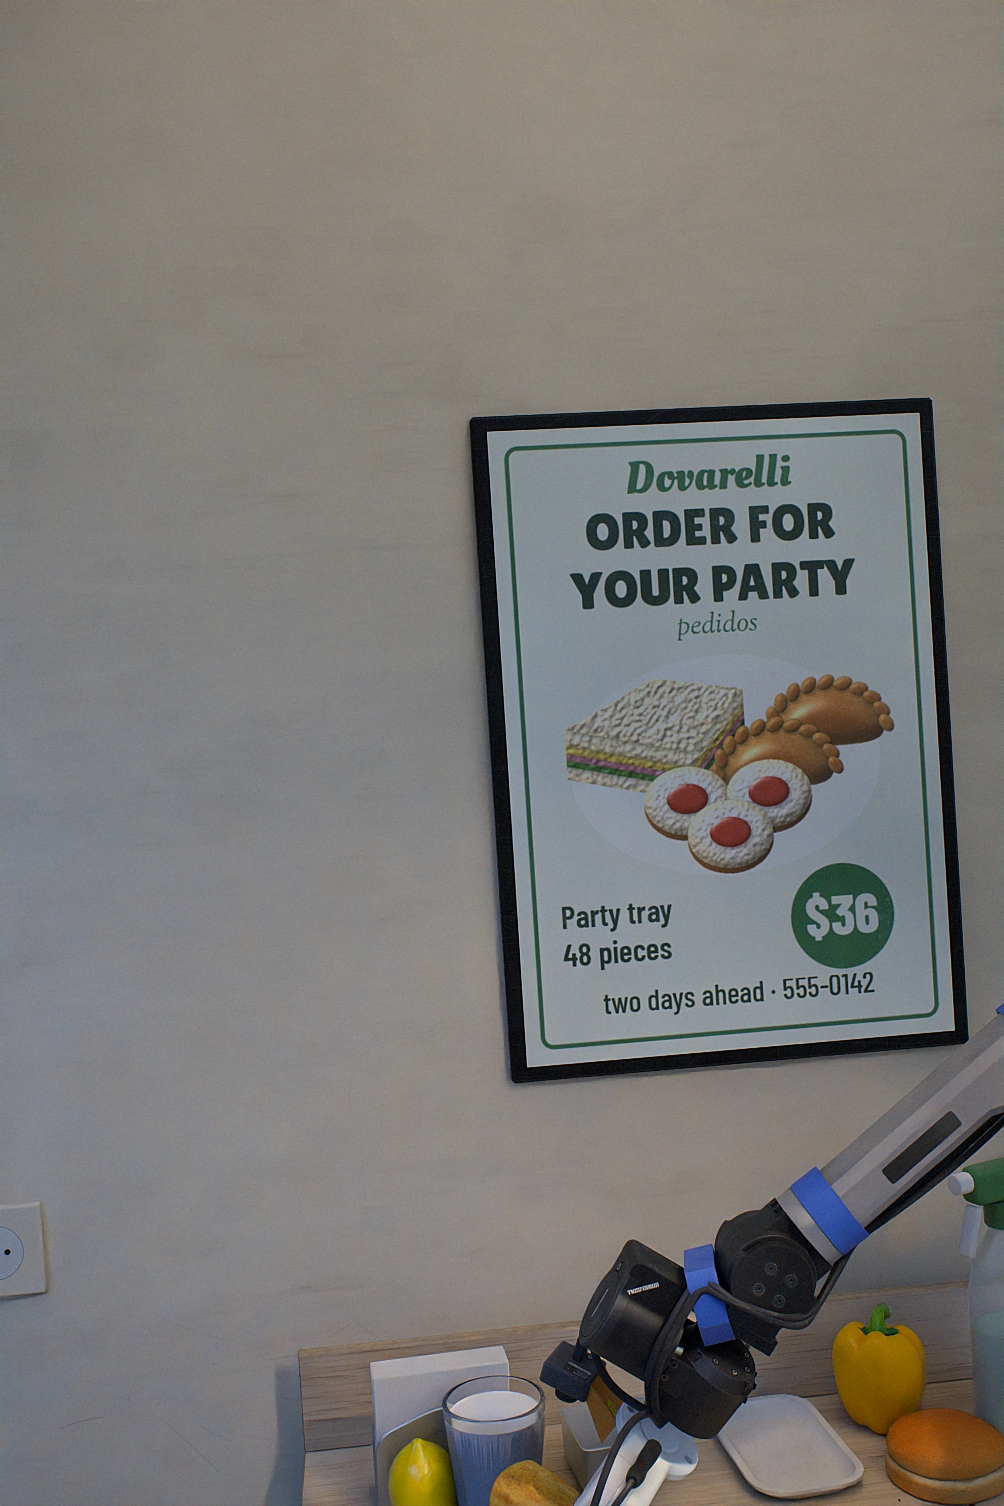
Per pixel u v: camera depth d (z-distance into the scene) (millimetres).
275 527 1397
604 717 1416
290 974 1405
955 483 1463
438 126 1407
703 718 1425
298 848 1404
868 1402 1324
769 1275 979
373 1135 1415
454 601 1415
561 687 1411
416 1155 1419
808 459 1432
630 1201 1440
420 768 1414
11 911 1378
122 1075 1391
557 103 1418
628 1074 1438
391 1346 1377
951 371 1461
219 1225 1402
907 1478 1233
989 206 1462
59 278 1375
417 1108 1419
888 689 1443
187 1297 1400
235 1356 1405
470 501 1415
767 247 1440
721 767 1428
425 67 1405
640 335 1429
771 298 1442
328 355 1400
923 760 1448
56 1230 1387
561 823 1413
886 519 1441
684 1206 1446
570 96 1419
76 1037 1386
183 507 1389
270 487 1396
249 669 1397
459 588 1415
